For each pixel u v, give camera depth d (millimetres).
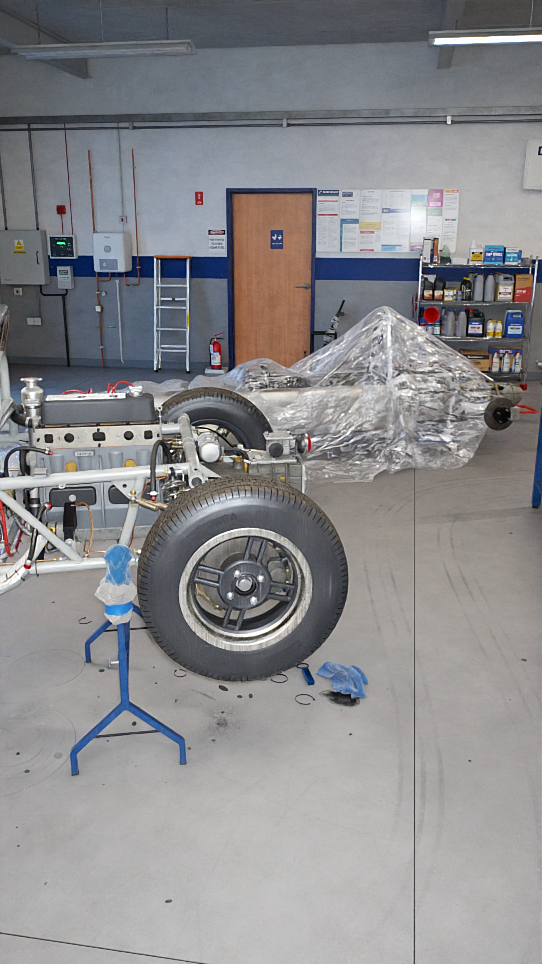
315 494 5370
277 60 8598
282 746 2803
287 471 2741
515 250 8406
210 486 2147
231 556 2261
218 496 2097
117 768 2690
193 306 9564
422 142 8608
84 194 9373
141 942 2043
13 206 9555
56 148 9265
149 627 2185
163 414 3269
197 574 2195
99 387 8774
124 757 2745
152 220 9335
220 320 9562
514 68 8254
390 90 8506
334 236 9044
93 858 2311
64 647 3449
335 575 2206
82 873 2258
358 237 9005
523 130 8414
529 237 8720
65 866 2282
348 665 3312
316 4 6896
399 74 8446
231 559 2245
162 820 2457
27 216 9564
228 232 9222
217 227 9237
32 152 9283
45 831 2413
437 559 4346
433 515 4992
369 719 2955
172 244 9381
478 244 8523
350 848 2349
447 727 2909
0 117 9168
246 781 2628
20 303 9911
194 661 2221
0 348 2682
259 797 2555
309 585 2207
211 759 2735
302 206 9121
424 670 3276
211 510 2094
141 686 3162
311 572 2197
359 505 5165
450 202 8736
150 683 3182
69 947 2028
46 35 7941
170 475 2455
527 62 8218
